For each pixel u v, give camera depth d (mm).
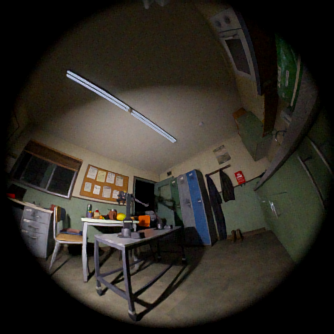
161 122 1851
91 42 519
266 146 1224
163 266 927
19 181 592
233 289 308
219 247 1243
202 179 2414
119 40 617
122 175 2619
